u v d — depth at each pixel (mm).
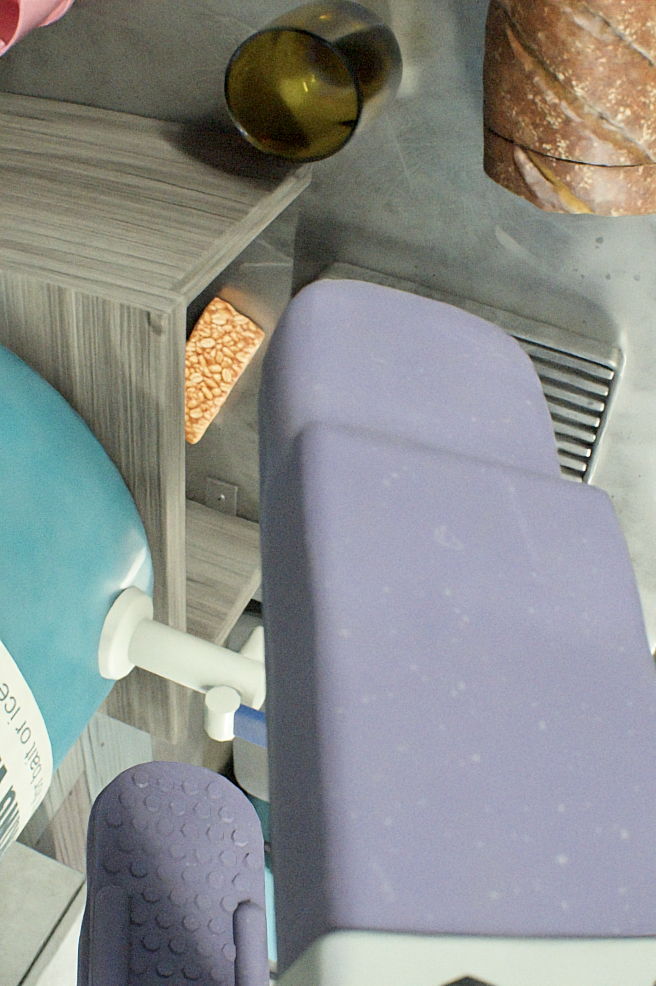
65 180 600
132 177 607
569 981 61
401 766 69
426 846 66
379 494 87
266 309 736
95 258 539
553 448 107
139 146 638
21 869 1191
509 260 645
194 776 181
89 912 161
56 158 621
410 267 675
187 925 161
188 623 785
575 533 92
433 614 81
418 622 80
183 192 596
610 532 94
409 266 674
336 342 104
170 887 165
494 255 647
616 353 643
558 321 658
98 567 550
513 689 78
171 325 513
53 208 575
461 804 69
